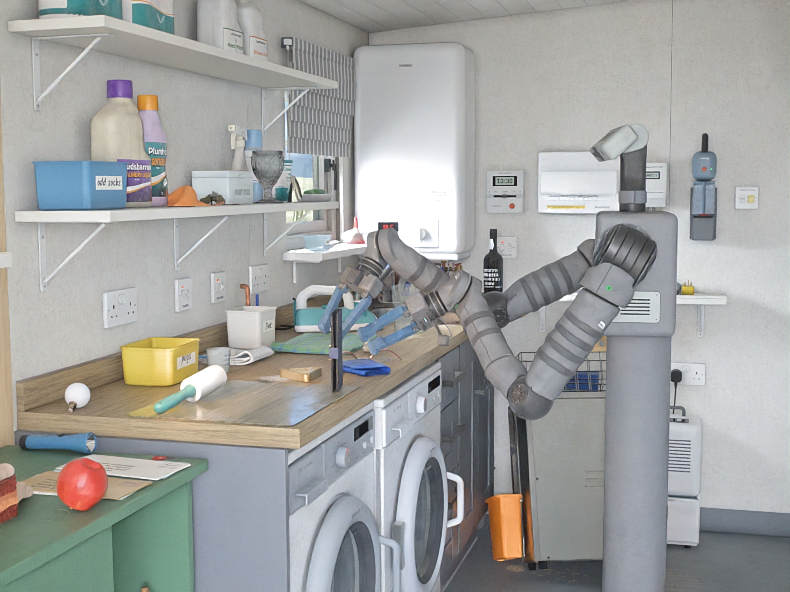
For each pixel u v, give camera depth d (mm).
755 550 4034
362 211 4244
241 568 2082
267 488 2049
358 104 4210
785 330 4118
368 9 3933
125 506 1754
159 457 2055
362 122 4209
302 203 3144
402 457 2809
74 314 2401
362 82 4193
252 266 3336
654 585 2526
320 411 2194
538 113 4296
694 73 4118
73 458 2057
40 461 2035
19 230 2198
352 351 2979
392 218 4213
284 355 2933
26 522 1660
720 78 4093
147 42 2319
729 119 4099
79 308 2420
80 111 2404
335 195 4191
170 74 2808
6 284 2161
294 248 3781
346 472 2436
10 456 2073
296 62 3552
